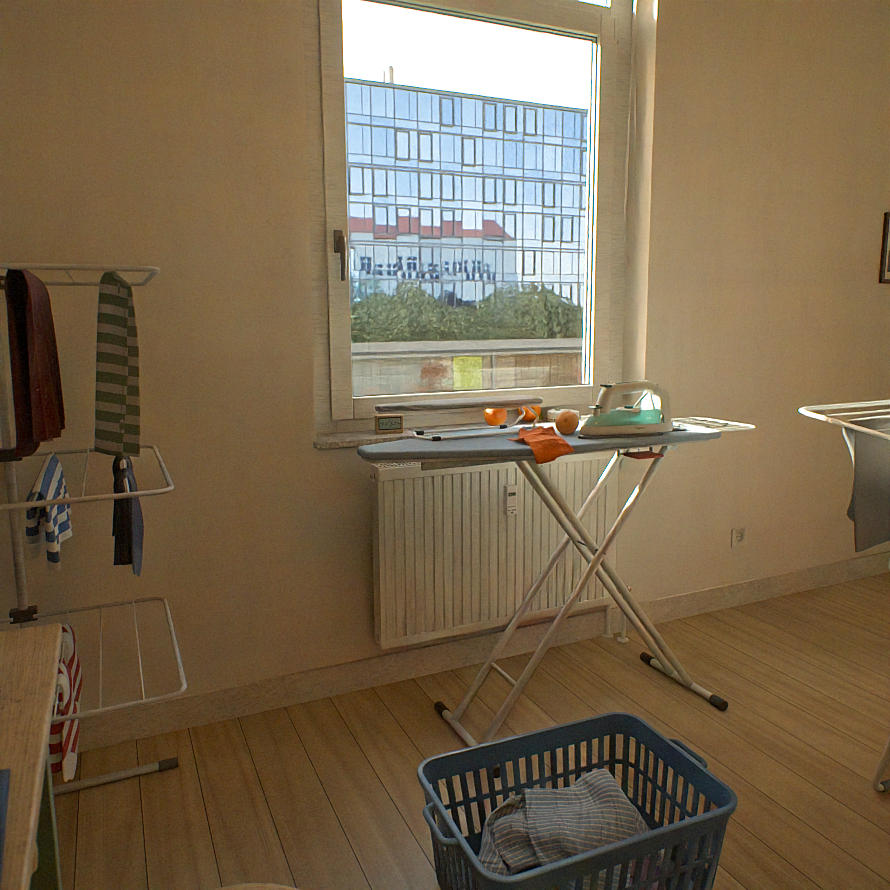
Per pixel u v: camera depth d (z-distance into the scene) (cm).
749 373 296.7
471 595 243.6
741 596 310.3
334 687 237.9
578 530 211.7
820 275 305.9
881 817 178.1
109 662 209.1
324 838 172.4
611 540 211.6
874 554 344.7
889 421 190.1
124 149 193.3
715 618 297.2
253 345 213.9
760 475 307.1
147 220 197.9
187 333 205.9
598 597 265.9
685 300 278.0
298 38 207.7
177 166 199.2
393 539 229.4
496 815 157.4
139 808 183.6
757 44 275.9
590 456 255.9
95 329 196.2
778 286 296.9
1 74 180.1
